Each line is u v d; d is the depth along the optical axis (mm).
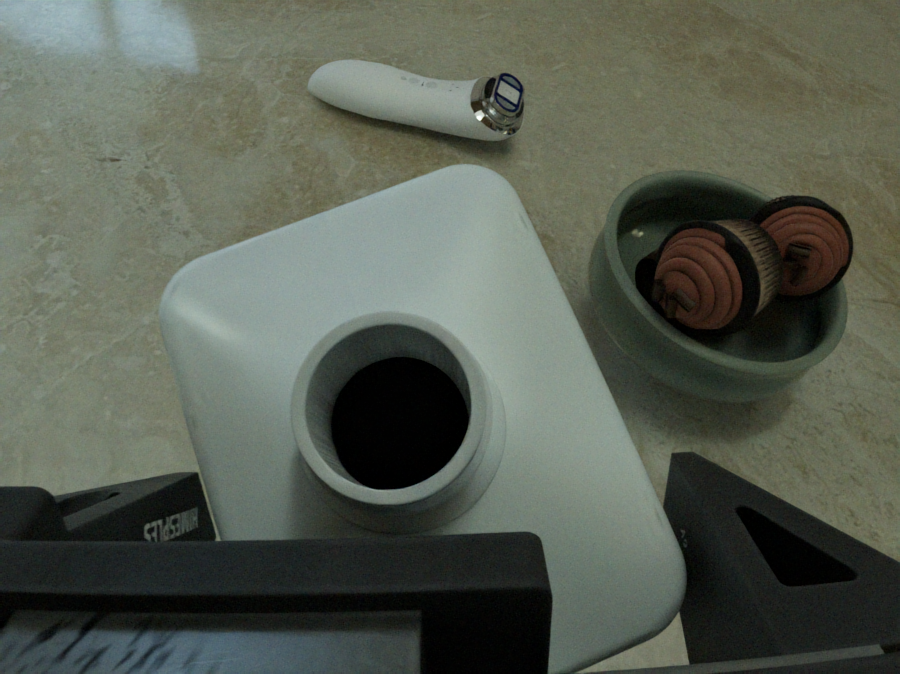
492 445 95
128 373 387
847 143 626
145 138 506
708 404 426
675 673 57
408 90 523
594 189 533
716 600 96
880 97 691
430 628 59
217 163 498
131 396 379
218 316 110
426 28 643
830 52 734
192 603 58
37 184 465
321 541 63
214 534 123
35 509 69
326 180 501
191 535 112
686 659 332
